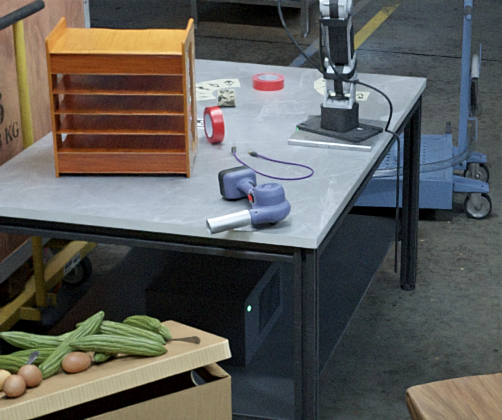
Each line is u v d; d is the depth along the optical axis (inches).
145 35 129.63
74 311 143.22
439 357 155.37
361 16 311.03
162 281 133.53
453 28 303.07
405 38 293.25
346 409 143.71
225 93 149.11
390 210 197.89
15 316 146.27
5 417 98.80
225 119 145.79
